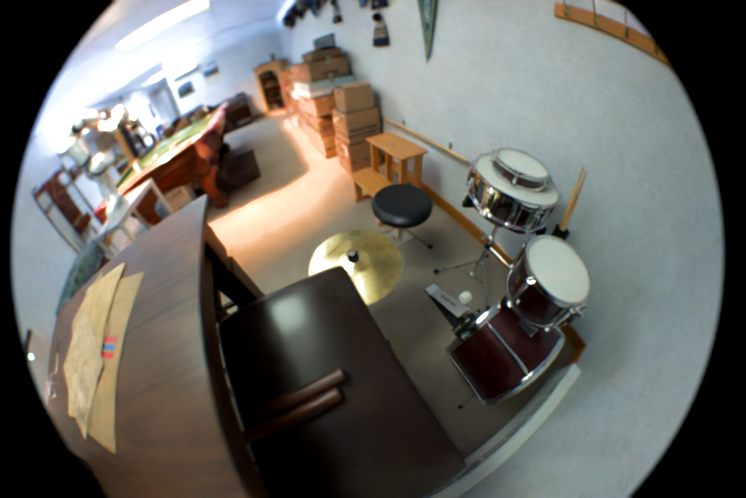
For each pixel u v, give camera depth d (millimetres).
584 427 300
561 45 337
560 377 642
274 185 1986
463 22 604
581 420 340
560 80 442
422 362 938
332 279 429
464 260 1274
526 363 526
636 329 388
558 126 567
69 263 985
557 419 463
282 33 2751
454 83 911
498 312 639
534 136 696
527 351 542
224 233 1622
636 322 414
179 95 2725
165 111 4696
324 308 391
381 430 258
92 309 207
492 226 1201
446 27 696
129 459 73
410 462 219
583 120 453
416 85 1157
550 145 647
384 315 1107
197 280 243
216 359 261
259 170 2248
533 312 508
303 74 1645
